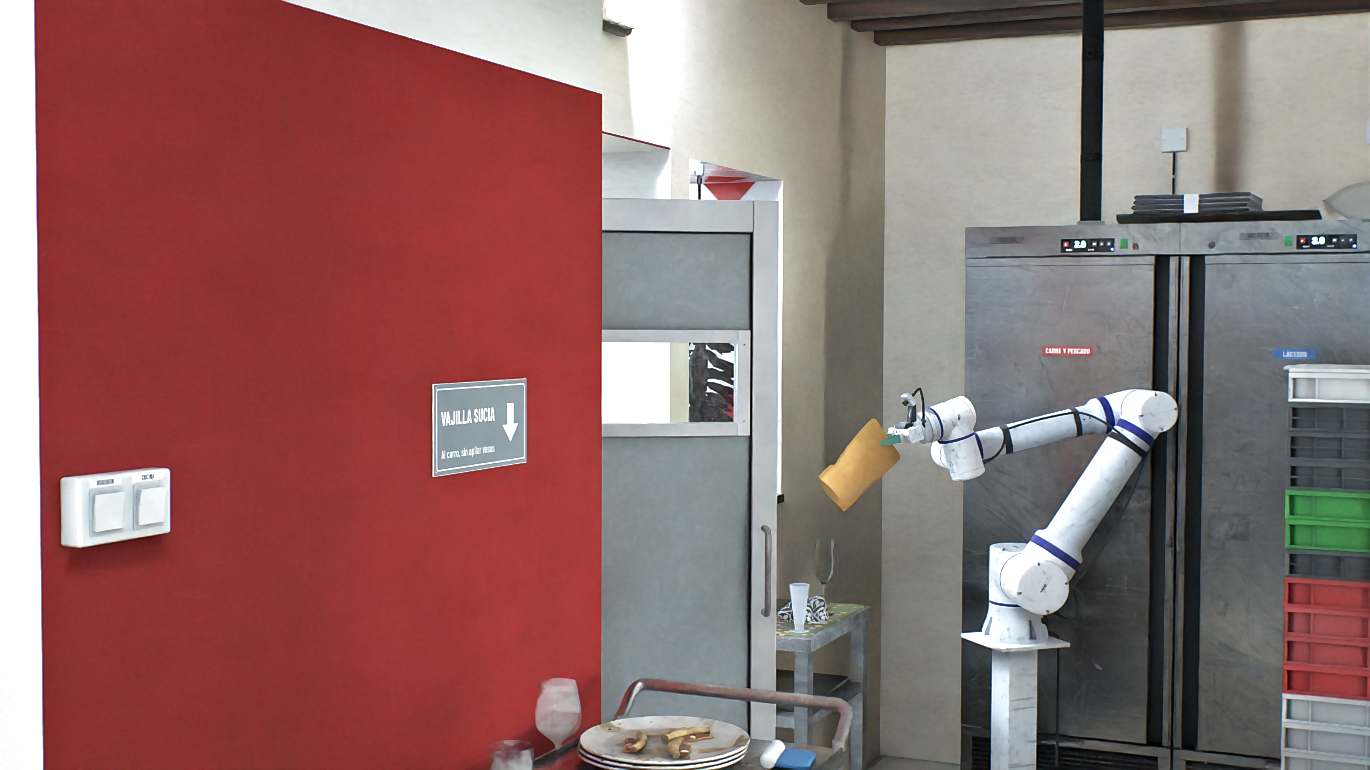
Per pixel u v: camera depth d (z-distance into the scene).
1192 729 4.946
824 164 5.426
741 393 3.714
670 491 3.711
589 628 3.259
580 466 3.209
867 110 5.856
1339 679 3.571
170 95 2.114
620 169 4.332
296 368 2.369
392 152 2.585
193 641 2.176
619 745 2.910
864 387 5.889
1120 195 5.717
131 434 2.061
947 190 5.976
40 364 1.919
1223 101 5.563
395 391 2.606
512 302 2.948
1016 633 4.735
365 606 2.541
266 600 2.316
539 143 3.029
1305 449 3.584
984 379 5.134
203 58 2.171
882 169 6.042
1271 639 4.802
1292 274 4.743
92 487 1.954
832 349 5.542
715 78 4.541
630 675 3.714
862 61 5.790
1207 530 4.867
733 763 2.831
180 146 2.133
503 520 2.933
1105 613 5.002
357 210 2.501
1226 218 4.864
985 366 5.131
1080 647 5.038
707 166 4.619
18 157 1.917
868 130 5.872
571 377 3.166
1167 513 4.914
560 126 3.104
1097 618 5.013
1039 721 5.099
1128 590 4.970
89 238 1.987
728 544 3.738
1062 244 5.016
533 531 3.037
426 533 2.699
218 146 2.202
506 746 2.960
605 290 3.669
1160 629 4.976
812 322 5.345
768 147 4.937
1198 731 4.899
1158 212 4.987
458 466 2.779
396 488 2.614
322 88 2.413
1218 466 4.848
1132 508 4.957
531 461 3.025
